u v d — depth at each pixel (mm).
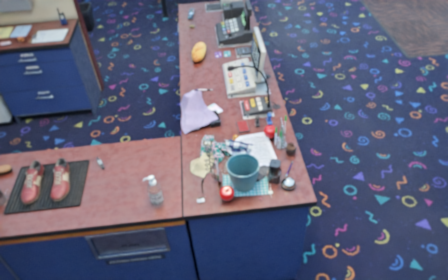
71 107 4122
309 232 3070
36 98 3954
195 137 2594
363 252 2923
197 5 4067
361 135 3840
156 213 2159
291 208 2185
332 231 3067
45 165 2454
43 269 2395
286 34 5361
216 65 3218
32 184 2271
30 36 3741
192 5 4073
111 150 2541
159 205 2198
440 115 4001
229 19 3763
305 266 2863
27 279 2452
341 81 4509
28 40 3685
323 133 3886
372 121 3982
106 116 4242
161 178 2344
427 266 2820
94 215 2169
